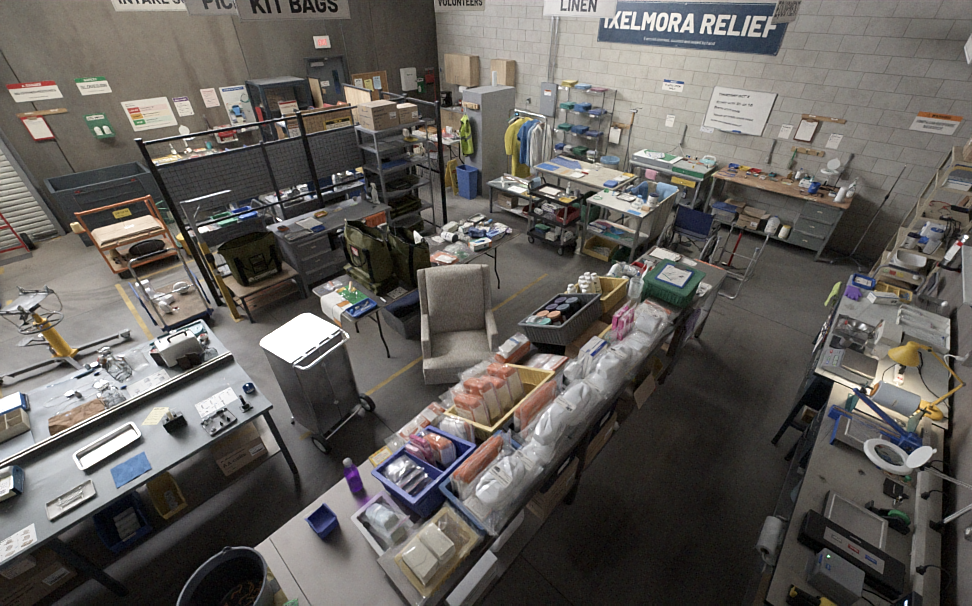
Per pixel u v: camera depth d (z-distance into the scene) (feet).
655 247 15.082
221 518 10.000
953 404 9.468
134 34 20.537
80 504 7.449
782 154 21.061
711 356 14.726
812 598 6.046
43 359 14.223
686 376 13.933
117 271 17.970
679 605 8.676
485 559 7.529
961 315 11.618
